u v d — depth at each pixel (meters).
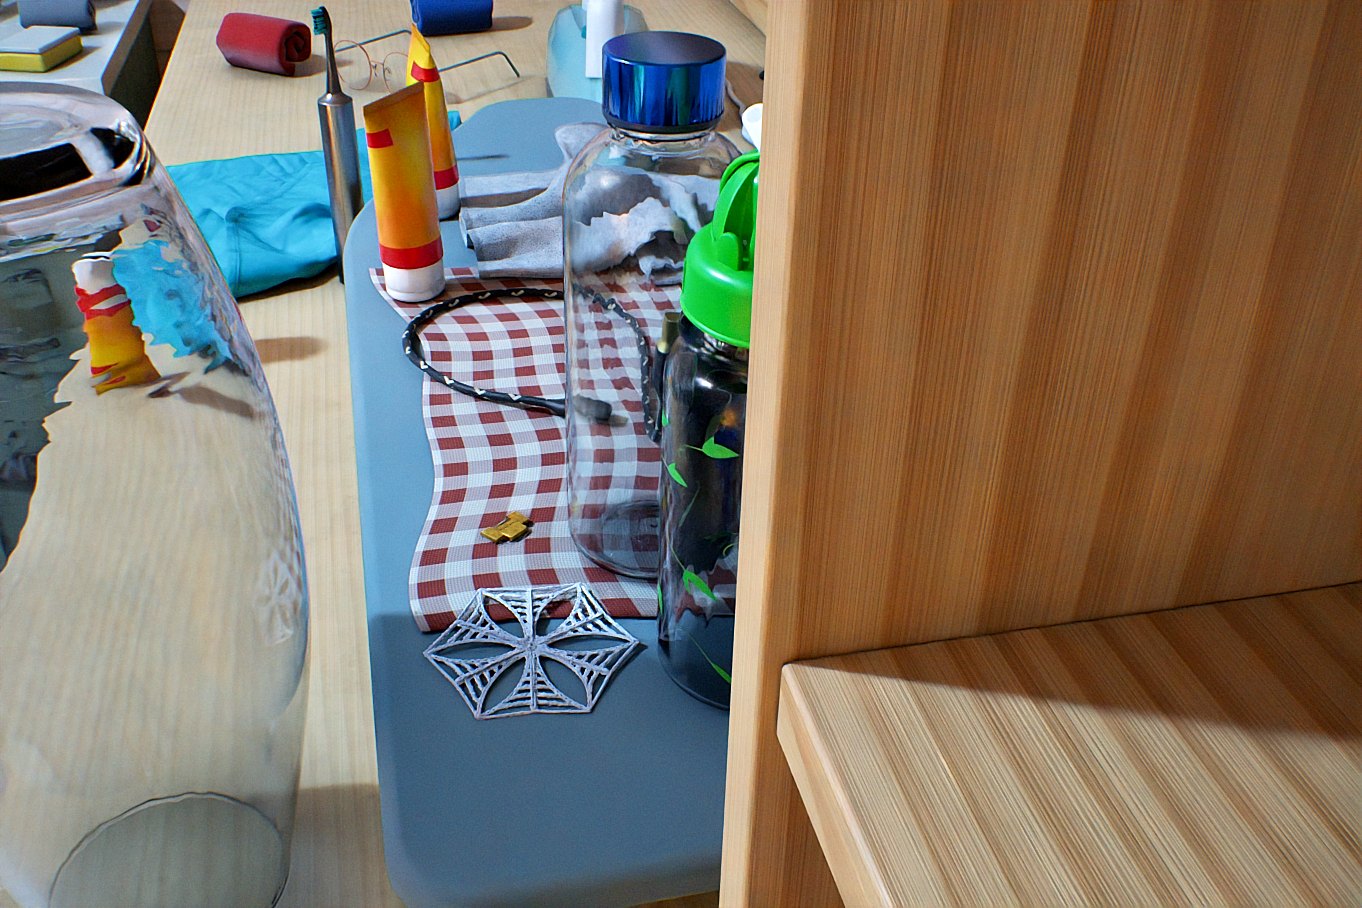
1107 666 0.258
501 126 1.005
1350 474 0.266
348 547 0.693
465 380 0.672
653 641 0.507
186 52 1.450
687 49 0.449
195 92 1.331
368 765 0.564
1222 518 0.264
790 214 0.209
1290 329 0.242
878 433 0.234
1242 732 0.243
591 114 1.032
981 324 0.227
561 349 0.703
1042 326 0.230
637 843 0.424
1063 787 0.231
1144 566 0.267
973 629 0.265
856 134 0.203
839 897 0.302
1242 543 0.269
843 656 0.259
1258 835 0.222
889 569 0.252
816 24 0.193
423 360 0.691
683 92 0.438
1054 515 0.254
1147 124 0.213
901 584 0.255
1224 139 0.218
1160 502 0.258
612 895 0.417
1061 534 0.257
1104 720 0.245
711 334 0.398
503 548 0.554
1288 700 0.250
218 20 1.564
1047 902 0.210
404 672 0.490
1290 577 0.278
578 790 0.442
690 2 1.674
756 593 0.254
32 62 1.587
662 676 0.491
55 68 1.612
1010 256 0.221
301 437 0.784
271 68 1.374
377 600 0.526
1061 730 0.243
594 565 0.545
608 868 0.416
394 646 0.502
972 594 0.260
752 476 0.248
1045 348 0.232
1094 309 0.230
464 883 0.409
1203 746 0.240
